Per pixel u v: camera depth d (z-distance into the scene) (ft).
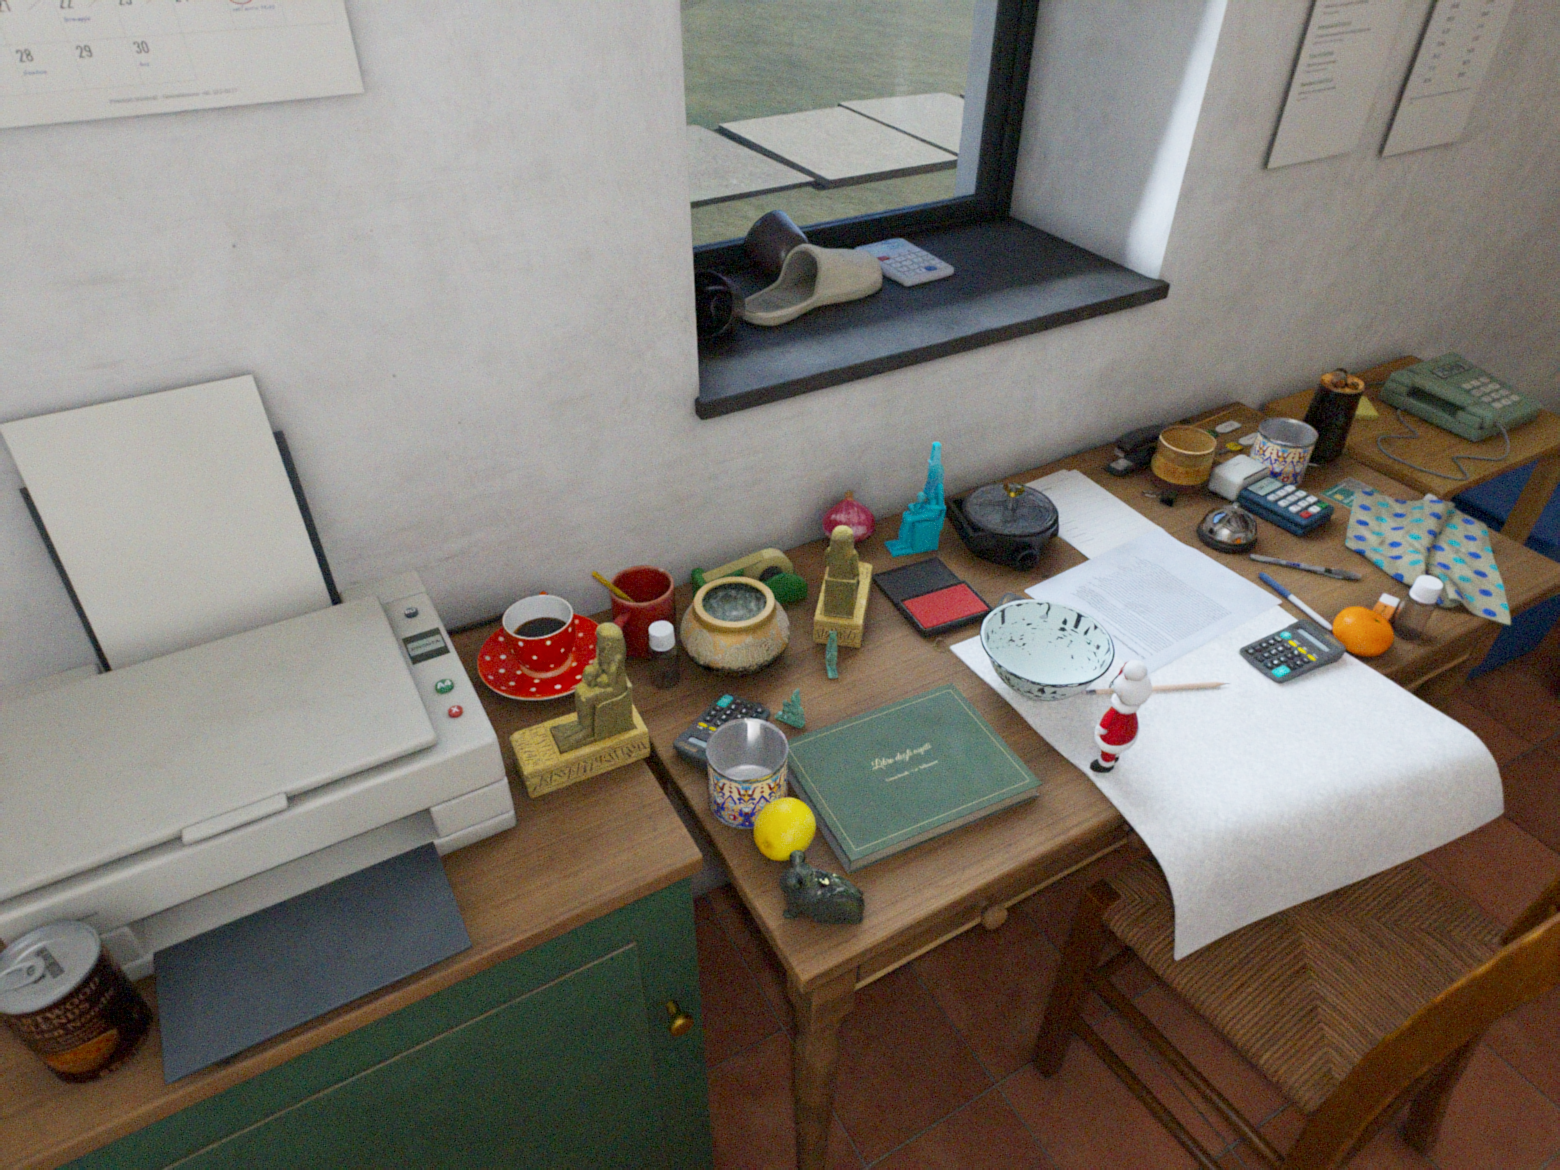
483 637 4.133
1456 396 5.998
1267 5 4.635
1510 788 6.986
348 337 3.394
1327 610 4.578
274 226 3.110
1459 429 6.006
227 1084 2.759
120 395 3.148
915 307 5.002
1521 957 2.876
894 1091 5.317
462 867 3.249
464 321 3.560
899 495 5.177
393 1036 3.053
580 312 3.758
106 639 3.307
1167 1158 5.071
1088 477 5.457
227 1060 2.755
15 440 3.032
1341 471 5.525
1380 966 4.217
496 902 3.148
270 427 3.424
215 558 3.388
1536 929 2.874
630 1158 4.240
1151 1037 4.515
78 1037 2.594
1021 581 4.728
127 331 3.066
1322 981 4.161
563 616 3.965
